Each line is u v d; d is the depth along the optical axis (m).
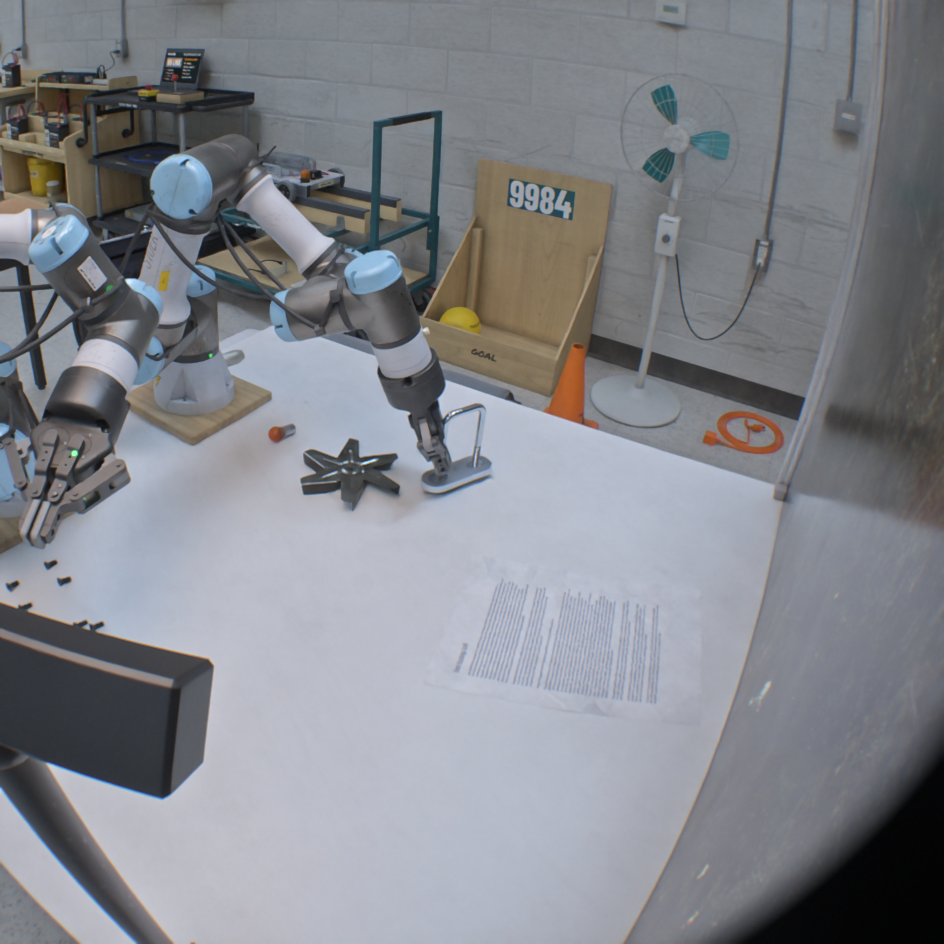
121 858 0.415
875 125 0.653
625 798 0.458
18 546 0.786
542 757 0.520
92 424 0.614
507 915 0.363
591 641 0.653
